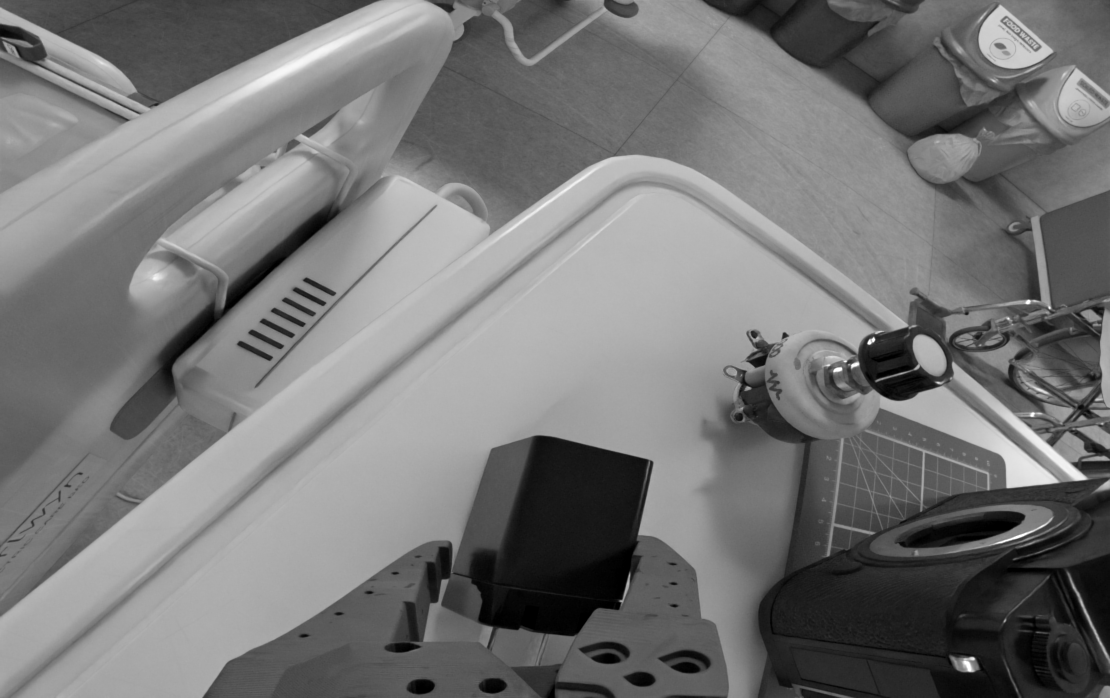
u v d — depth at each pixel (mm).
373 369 164
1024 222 2427
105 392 316
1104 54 2098
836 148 2128
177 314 336
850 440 223
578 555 130
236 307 381
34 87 462
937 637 123
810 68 2367
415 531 153
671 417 198
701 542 183
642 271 219
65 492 367
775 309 239
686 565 124
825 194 1950
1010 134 2240
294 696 67
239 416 372
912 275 1972
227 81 238
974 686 114
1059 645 111
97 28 1160
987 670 112
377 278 431
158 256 323
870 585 151
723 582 181
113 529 124
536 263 204
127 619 120
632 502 141
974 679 114
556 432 180
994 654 110
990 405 276
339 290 414
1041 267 2191
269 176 378
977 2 2118
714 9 2269
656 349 207
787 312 241
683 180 247
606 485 140
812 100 2229
